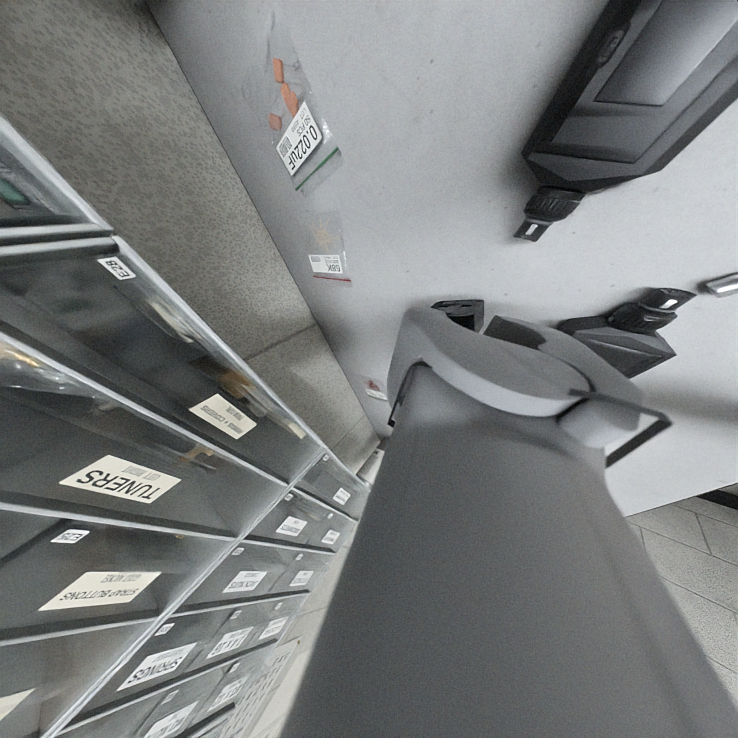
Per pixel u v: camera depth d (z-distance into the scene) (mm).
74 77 158
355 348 384
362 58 132
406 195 172
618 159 95
